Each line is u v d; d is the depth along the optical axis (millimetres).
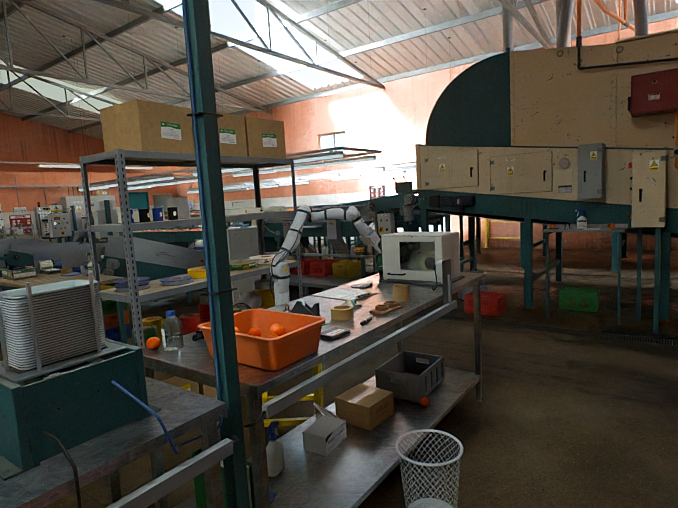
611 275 7276
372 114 13137
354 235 6718
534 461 2453
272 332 1751
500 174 5481
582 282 6877
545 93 5280
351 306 2144
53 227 7717
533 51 5298
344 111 13676
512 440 2669
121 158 2609
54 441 1044
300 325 1743
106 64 12734
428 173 6014
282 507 1895
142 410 1218
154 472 1834
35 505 909
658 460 2400
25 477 977
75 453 1063
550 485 2248
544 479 2297
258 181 4056
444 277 2509
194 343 1865
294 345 1553
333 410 2738
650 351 3940
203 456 1204
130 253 2664
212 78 1273
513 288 6733
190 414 1229
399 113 12641
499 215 5580
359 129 13451
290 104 14844
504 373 3646
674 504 2068
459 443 2036
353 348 4457
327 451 2259
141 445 1088
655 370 3540
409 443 2150
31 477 975
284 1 9277
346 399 2578
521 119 5465
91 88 14608
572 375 3534
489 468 2413
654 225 4257
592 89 5005
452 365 3876
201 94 1245
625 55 4783
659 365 3631
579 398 3147
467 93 5815
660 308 4752
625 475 2292
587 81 5023
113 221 6970
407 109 12488
